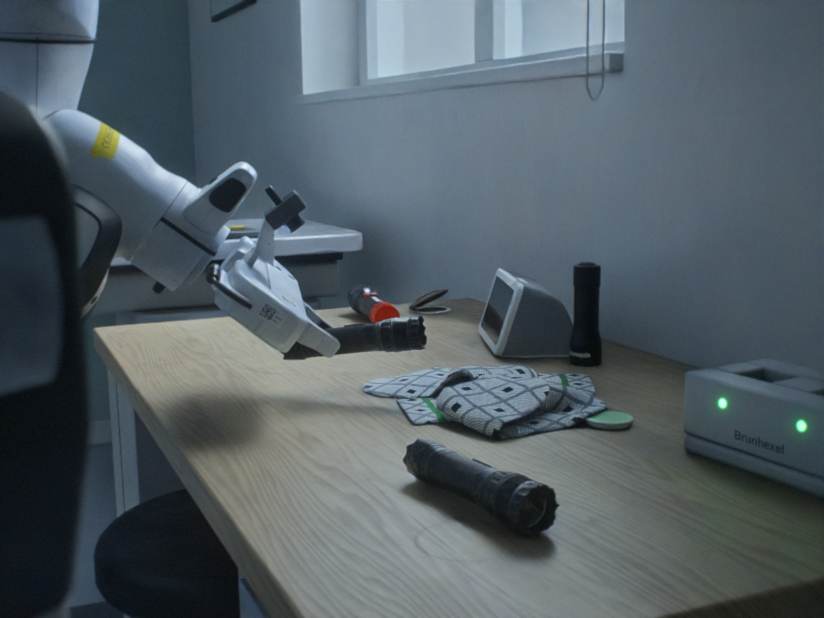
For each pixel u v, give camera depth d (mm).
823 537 608
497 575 562
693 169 1066
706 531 620
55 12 849
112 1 3170
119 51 3201
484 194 1500
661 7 1093
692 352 1091
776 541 603
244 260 925
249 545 609
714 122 1031
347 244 1702
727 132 1014
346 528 632
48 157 127
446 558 585
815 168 912
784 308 961
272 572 569
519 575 561
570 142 1278
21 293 121
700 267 1068
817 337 926
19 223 122
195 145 3320
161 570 1006
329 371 1059
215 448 799
